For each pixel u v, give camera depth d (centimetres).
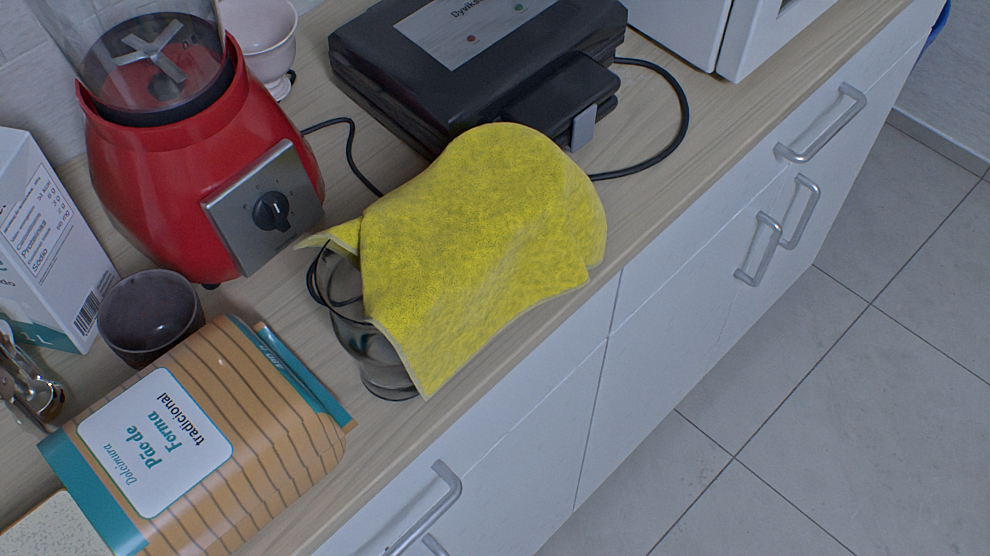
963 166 198.7
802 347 175.1
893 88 127.8
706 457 163.0
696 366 145.5
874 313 179.2
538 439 100.9
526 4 84.7
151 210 72.0
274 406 59.9
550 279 69.4
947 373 171.9
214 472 57.8
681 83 91.3
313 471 64.8
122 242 81.0
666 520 156.8
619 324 96.9
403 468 71.3
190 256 74.0
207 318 76.6
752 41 84.2
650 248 88.6
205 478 57.6
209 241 73.4
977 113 189.3
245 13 86.8
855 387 170.4
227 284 78.5
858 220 191.6
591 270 79.1
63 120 83.8
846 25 95.8
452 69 80.1
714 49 87.4
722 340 148.6
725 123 88.3
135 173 70.3
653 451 163.7
